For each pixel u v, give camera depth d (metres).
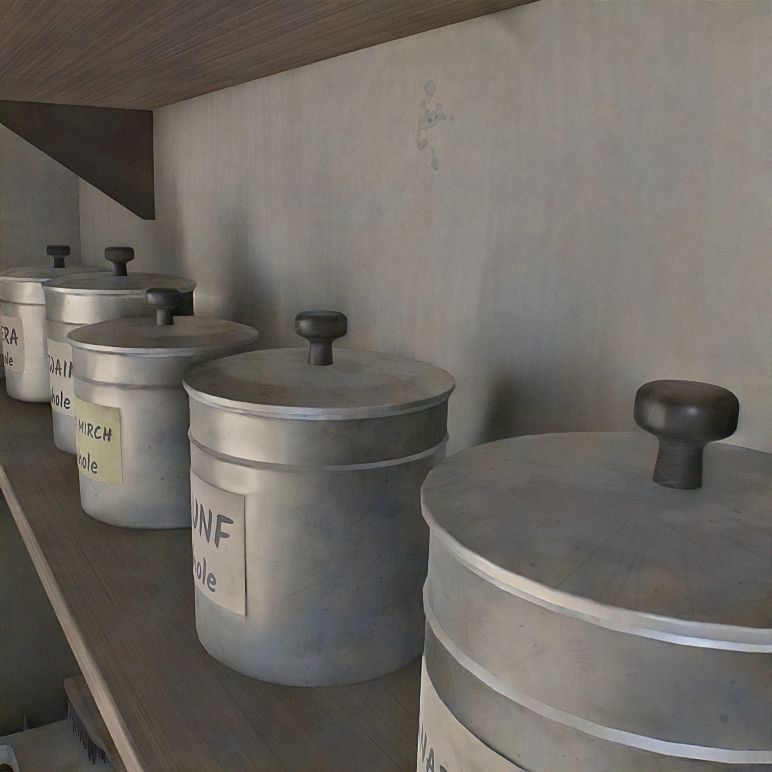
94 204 1.268
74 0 0.423
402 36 0.499
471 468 0.224
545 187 0.422
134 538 0.537
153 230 1.011
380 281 0.568
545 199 0.423
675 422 0.197
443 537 0.190
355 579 0.365
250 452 0.353
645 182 0.367
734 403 0.198
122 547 0.523
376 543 0.366
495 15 0.441
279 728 0.347
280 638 0.369
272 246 0.716
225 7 0.435
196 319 0.612
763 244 0.320
